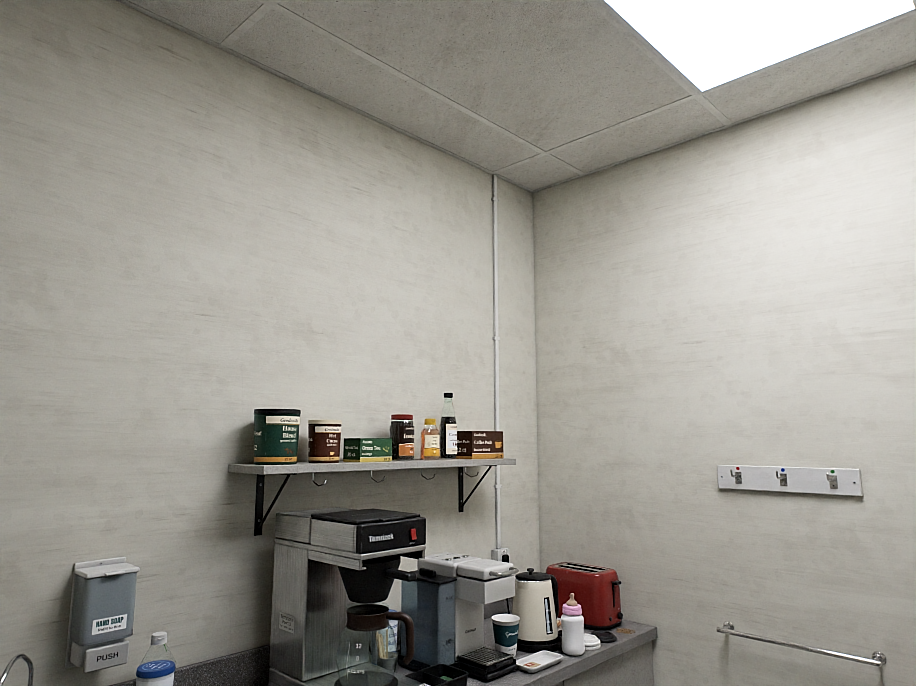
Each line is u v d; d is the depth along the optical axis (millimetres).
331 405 2030
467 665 1832
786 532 2067
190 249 1750
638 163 2578
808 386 2065
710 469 2254
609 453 2534
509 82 2045
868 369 1956
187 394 1704
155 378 1649
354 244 2162
